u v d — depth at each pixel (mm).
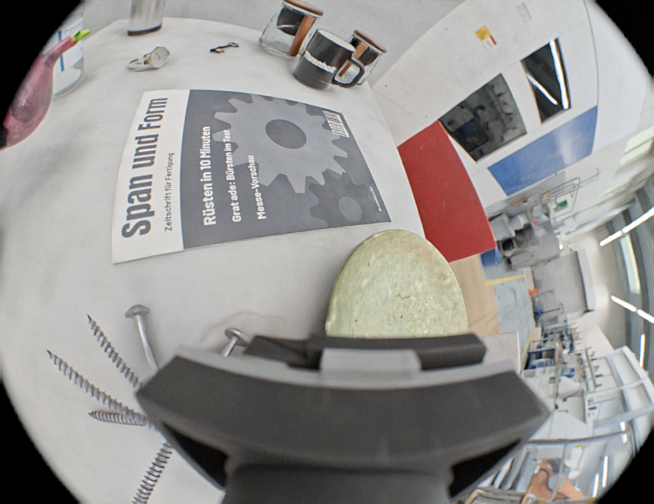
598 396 1032
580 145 935
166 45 144
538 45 351
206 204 143
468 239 435
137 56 113
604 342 2750
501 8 263
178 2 208
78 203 75
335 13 451
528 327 4071
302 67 251
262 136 194
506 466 220
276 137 204
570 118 716
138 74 117
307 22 201
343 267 141
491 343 388
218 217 146
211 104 168
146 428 67
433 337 51
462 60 622
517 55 477
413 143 554
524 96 721
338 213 218
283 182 191
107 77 86
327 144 247
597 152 907
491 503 703
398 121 1072
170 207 125
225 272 141
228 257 146
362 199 247
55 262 55
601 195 1805
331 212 213
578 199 2053
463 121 1609
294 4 175
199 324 119
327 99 299
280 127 212
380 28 521
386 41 583
